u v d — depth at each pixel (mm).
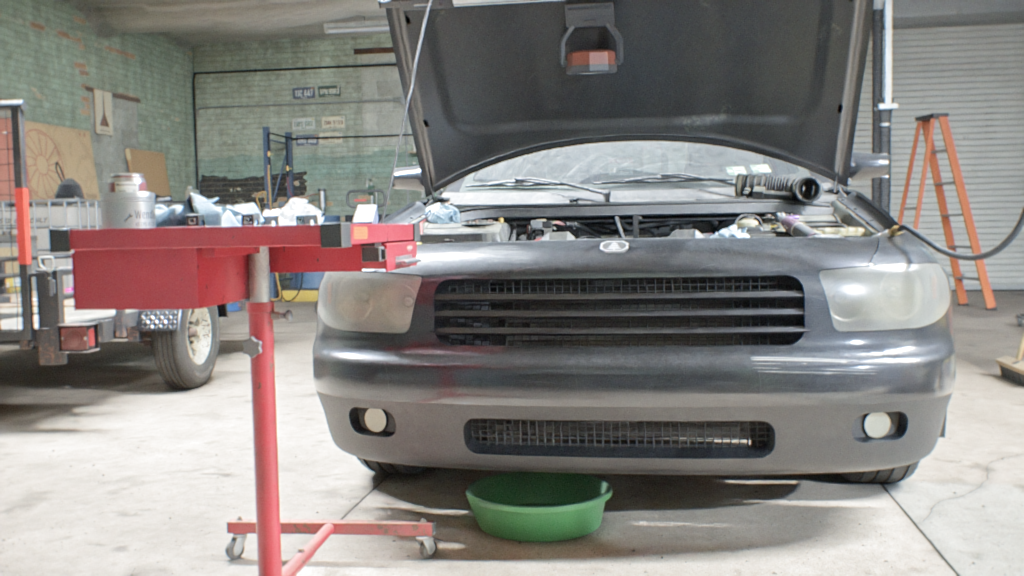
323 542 2502
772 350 2499
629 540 2723
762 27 3412
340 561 2598
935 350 2577
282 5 10219
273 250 2141
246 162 12889
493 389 2561
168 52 12260
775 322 2645
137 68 11528
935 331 2611
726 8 3397
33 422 4607
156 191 11708
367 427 2792
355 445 2800
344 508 3089
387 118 12576
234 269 2032
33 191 9387
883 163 4110
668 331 2523
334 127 12681
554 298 2567
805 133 3670
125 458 3834
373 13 10403
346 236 1779
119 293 1865
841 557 2553
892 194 11685
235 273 2038
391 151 12597
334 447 3955
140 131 11582
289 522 2612
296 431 4284
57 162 9297
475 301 2623
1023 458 3557
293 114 12754
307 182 12786
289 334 8266
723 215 3832
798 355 2492
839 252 2563
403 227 2301
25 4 9504
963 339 7042
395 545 2720
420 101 3707
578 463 2598
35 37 9649
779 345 2577
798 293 2510
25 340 4290
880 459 2566
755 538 2719
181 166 12566
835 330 2507
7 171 9048
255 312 2086
